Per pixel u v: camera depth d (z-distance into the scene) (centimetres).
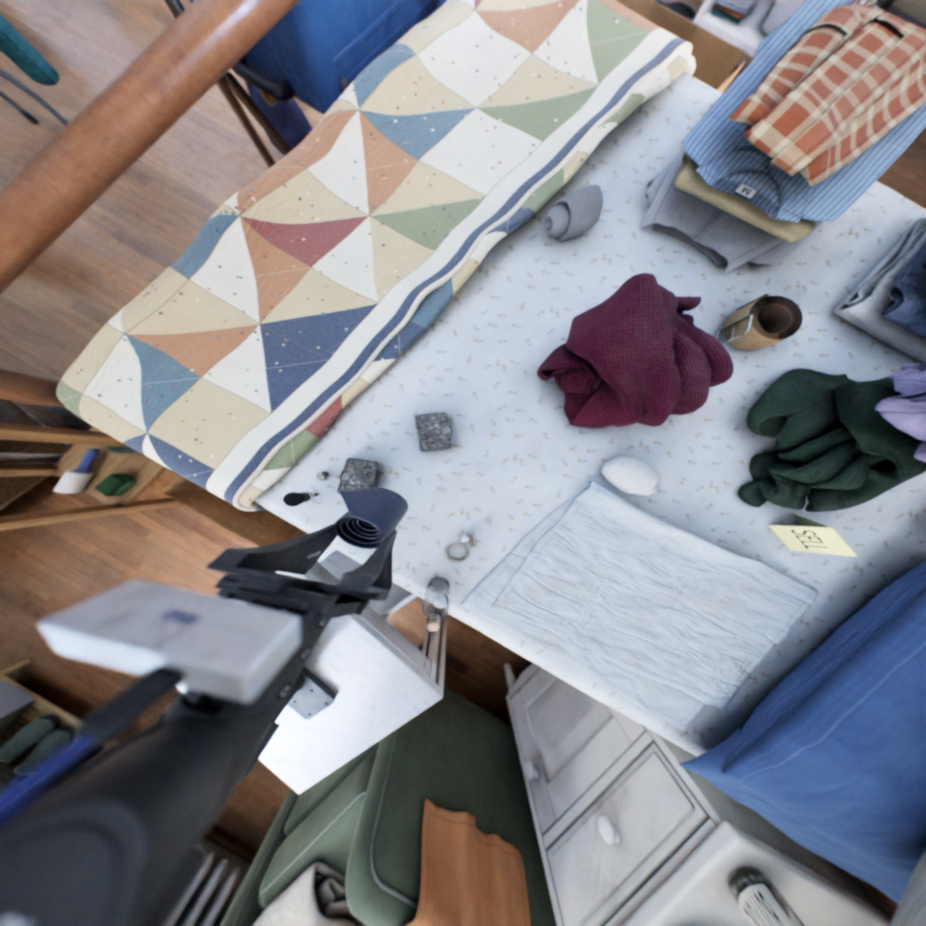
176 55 27.7
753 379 38.4
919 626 30.6
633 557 37.6
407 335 36.9
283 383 36.3
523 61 36.7
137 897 5.8
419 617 97.4
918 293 32.6
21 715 89.6
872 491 32.9
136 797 6.8
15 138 99.1
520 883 47.2
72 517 68.8
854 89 25.9
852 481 29.9
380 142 36.5
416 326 36.8
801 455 33.0
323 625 15.8
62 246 98.7
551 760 60.9
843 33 26.6
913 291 32.7
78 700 97.1
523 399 38.3
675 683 37.5
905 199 38.7
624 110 35.2
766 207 31.1
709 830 38.3
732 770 31.4
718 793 43.4
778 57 29.8
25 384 37.0
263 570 17.1
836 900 35.4
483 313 38.2
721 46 51.9
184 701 11.8
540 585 37.6
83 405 36.2
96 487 75.8
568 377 33.6
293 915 49.8
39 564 97.5
